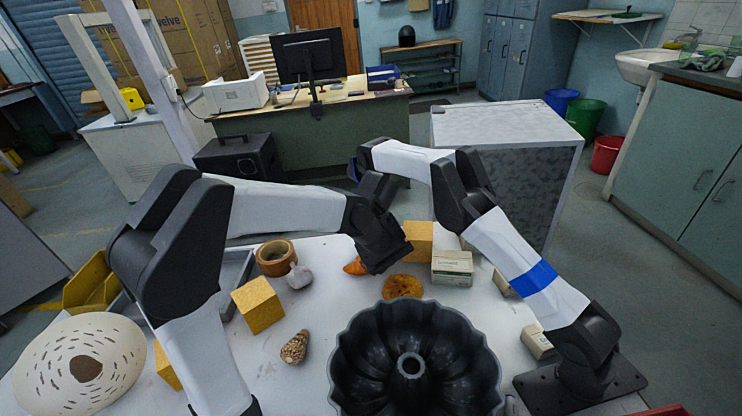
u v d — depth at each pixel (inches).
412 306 22.43
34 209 113.32
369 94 80.71
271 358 23.59
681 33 76.41
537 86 119.89
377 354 22.59
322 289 28.60
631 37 90.19
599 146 87.71
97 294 31.09
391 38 161.35
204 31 114.92
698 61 56.87
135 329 23.51
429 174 20.67
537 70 116.34
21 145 178.00
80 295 29.91
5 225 64.28
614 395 18.70
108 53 113.77
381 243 21.99
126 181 93.89
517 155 41.36
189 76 120.06
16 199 107.84
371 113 81.38
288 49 75.54
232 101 79.48
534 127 43.59
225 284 30.29
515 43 119.94
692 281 58.79
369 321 22.13
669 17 78.98
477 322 24.13
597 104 102.16
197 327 11.91
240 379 14.87
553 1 103.47
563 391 19.18
